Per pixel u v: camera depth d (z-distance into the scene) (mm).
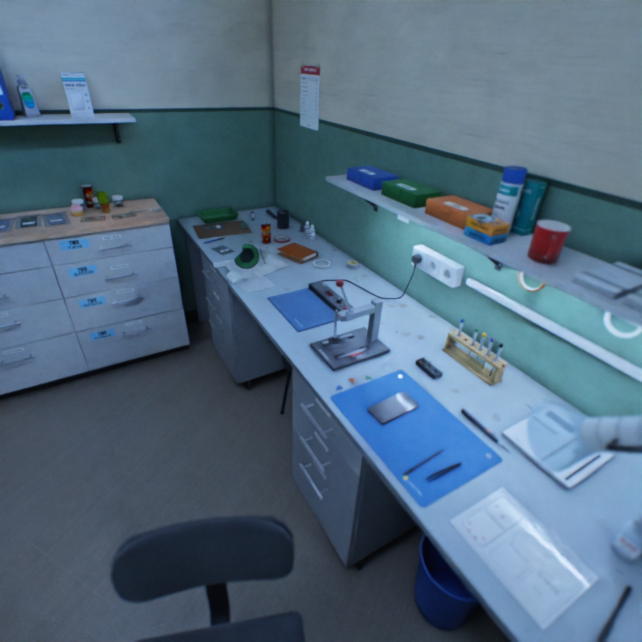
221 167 2618
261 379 2552
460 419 1240
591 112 1062
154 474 1950
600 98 1037
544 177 1210
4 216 2130
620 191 1049
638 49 947
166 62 2200
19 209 2189
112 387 2440
